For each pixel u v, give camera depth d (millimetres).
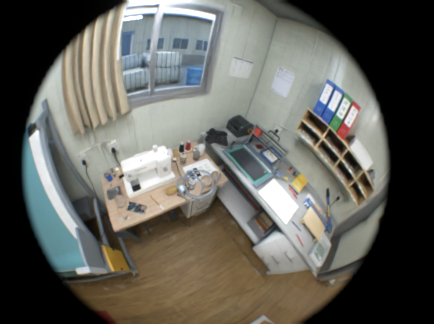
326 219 945
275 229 1378
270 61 1022
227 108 1382
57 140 476
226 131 1529
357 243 714
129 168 791
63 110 445
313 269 607
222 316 825
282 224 888
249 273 1266
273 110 1293
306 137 884
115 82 581
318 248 712
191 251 1395
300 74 839
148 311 736
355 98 449
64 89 331
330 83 496
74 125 538
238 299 1010
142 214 881
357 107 374
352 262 534
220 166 2125
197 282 1144
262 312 829
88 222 1261
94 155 856
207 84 1024
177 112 1090
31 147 222
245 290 1101
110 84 520
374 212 645
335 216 907
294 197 1077
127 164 800
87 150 782
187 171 1196
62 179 712
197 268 1264
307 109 764
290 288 1052
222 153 1276
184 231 1547
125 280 953
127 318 537
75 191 896
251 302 969
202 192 1093
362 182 539
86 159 790
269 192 1057
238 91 1268
